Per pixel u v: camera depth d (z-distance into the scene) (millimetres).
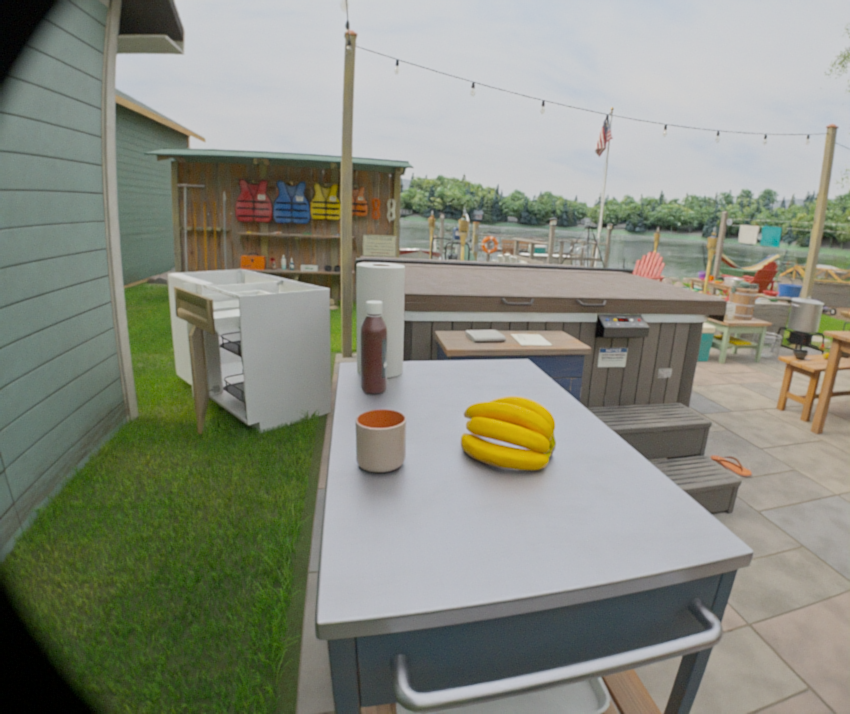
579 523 649
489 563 560
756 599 1661
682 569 569
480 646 526
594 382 2590
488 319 2324
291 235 6184
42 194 1812
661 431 2325
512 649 540
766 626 1527
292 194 6168
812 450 2957
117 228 2530
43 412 1852
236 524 1896
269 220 6158
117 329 2583
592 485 749
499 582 529
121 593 1434
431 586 516
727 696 1260
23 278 1712
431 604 490
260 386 2702
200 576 1576
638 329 2458
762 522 2159
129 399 2702
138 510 1888
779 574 1797
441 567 547
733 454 2864
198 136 9599
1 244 1548
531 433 781
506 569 551
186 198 5954
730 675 1334
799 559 1887
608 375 2603
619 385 2638
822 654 1389
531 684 464
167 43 2449
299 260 6538
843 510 2258
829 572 1799
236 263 6326
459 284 2543
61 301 2012
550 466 801
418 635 499
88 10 1929
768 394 4040
